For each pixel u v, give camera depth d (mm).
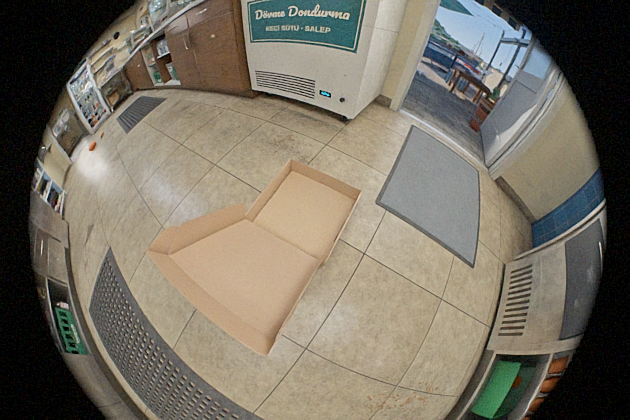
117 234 576
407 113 1072
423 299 582
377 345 513
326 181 718
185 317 495
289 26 460
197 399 342
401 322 547
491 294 584
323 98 793
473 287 601
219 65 745
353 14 327
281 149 820
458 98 1575
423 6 276
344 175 777
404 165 830
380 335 528
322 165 792
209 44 583
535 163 520
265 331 277
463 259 651
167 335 448
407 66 724
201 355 445
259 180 741
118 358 293
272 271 426
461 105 1458
